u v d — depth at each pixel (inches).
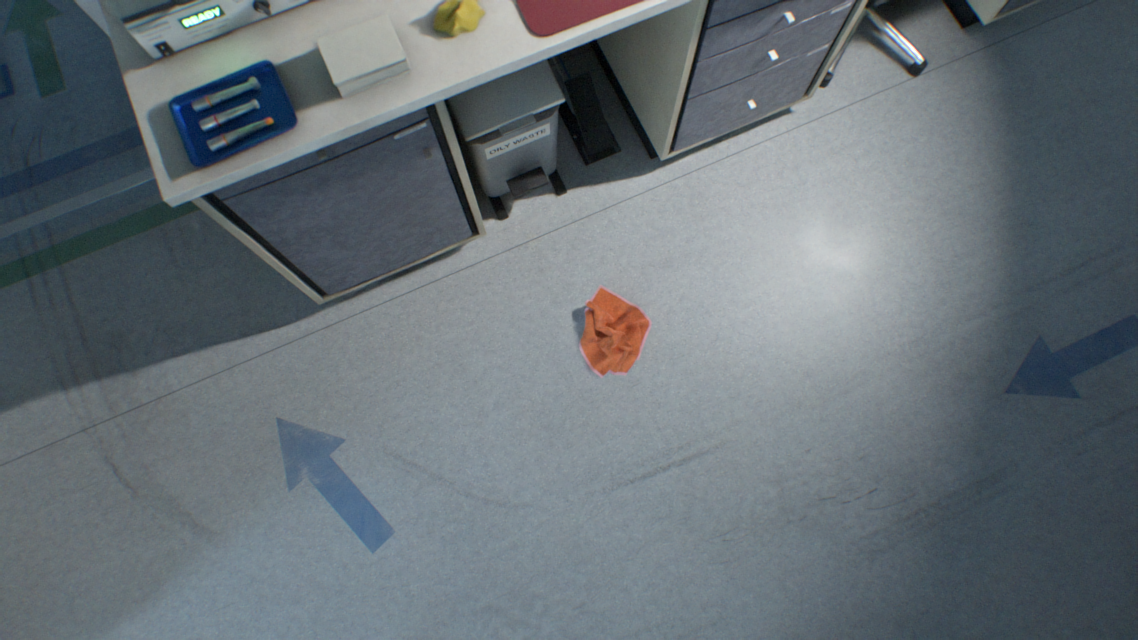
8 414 79.20
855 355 80.10
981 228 83.96
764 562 74.42
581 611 73.33
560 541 75.15
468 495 76.47
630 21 51.40
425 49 50.11
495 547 75.05
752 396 78.99
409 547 75.13
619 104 88.69
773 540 74.99
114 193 86.04
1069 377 79.21
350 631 73.02
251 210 57.12
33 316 82.15
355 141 54.46
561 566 74.50
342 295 82.49
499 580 74.19
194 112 48.84
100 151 87.60
